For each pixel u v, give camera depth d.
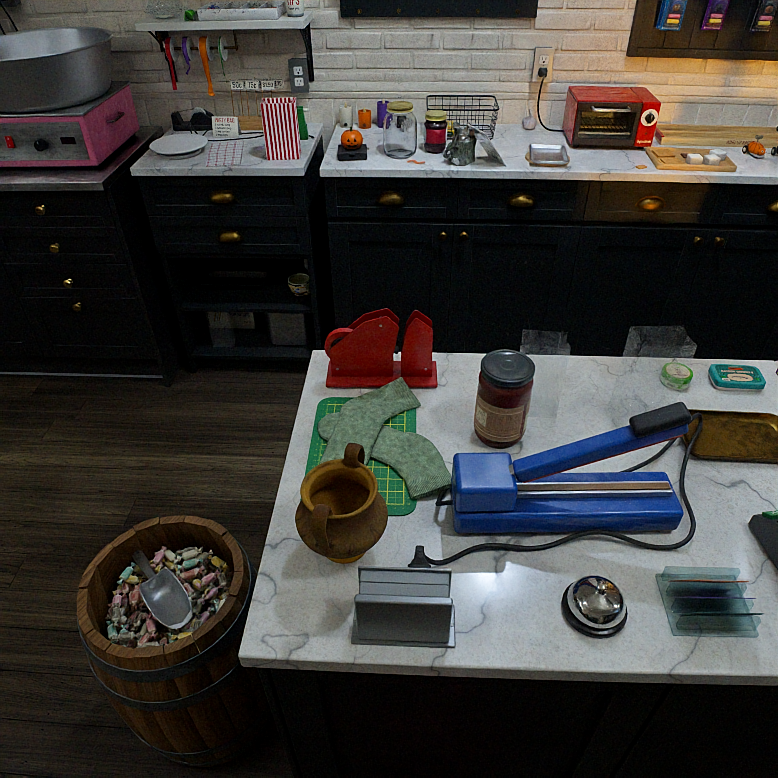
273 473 2.243
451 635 0.785
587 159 2.091
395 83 2.320
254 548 1.994
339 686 0.908
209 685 1.231
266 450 2.333
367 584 0.747
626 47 2.203
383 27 2.204
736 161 2.080
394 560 0.879
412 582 0.748
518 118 2.382
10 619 1.801
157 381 2.655
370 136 2.287
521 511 0.881
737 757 1.020
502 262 2.262
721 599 0.824
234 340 2.708
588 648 0.775
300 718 0.956
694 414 1.055
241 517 2.091
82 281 2.313
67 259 2.246
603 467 1.011
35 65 1.858
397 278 2.326
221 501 2.145
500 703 0.919
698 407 1.121
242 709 1.346
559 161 2.013
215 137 2.298
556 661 0.763
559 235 2.175
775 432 1.063
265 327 2.783
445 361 1.233
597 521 0.884
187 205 2.176
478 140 2.058
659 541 0.898
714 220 2.107
